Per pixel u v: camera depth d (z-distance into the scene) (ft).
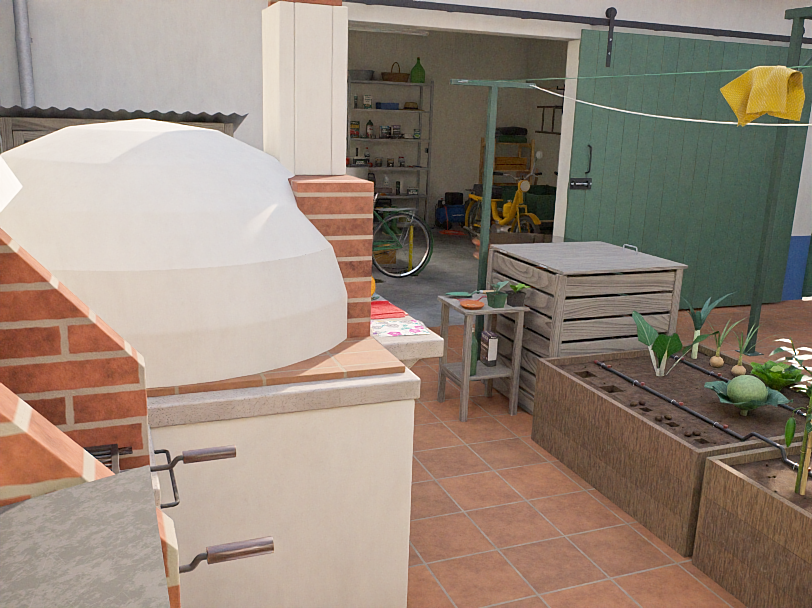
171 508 6.323
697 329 13.149
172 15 15.549
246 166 7.171
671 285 13.578
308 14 7.661
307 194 7.290
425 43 34.526
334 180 7.575
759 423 10.462
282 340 6.787
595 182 19.848
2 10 14.451
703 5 20.198
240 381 6.457
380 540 7.159
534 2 18.405
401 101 34.753
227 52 16.105
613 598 8.675
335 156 8.106
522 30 18.462
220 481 6.427
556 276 12.706
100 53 15.231
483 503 10.696
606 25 18.930
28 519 2.259
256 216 6.788
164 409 6.071
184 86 15.951
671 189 20.805
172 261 6.218
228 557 3.417
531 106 36.488
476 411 14.013
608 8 18.863
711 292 22.214
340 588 7.121
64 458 2.500
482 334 14.234
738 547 8.676
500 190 29.227
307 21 7.673
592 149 19.578
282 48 7.645
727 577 8.861
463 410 13.448
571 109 19.767
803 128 22.032
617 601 8.624
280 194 7.214
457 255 29.495
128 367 4.516
